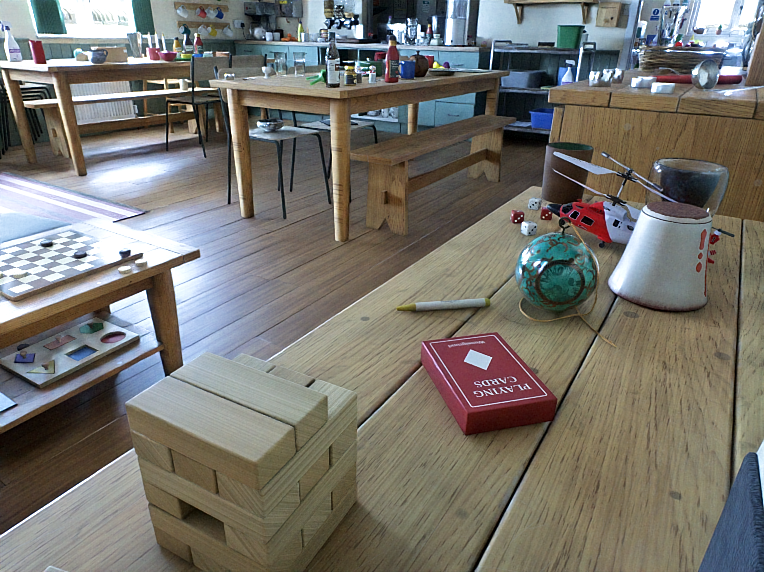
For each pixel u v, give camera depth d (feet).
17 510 3.946
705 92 3.378
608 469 1.069
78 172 12.906
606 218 2.157
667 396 1.292
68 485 4.171
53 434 4.695
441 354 1.327
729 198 3.179
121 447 4.562
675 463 1.088
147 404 0.764
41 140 16.628
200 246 8.860
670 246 1.652
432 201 11.549
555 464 1.079
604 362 1.423
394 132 19.625
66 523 0.927
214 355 0.883
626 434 1.165
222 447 0.689
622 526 0.944
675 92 3.336
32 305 3.945
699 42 24.169
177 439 0.732
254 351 5.974
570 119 3.499
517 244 2.225
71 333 5.282
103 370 4.793
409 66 9.915
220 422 0.732
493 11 17.945
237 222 10.026
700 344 1.518
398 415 1.208
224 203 11.107
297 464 0.751
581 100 3.423
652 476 1.054
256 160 14.905
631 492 1.016
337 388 0.889
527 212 2.637
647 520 0.957
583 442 1.139
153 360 5.774
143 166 13.994
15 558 0.864
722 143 3.102
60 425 4.803
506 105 18.791
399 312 1.658
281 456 0.713
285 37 22.795
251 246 8.905
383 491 1.006
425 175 10.491
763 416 1.230
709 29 29.449
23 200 10.969
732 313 1.695
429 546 0.900
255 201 11.289
